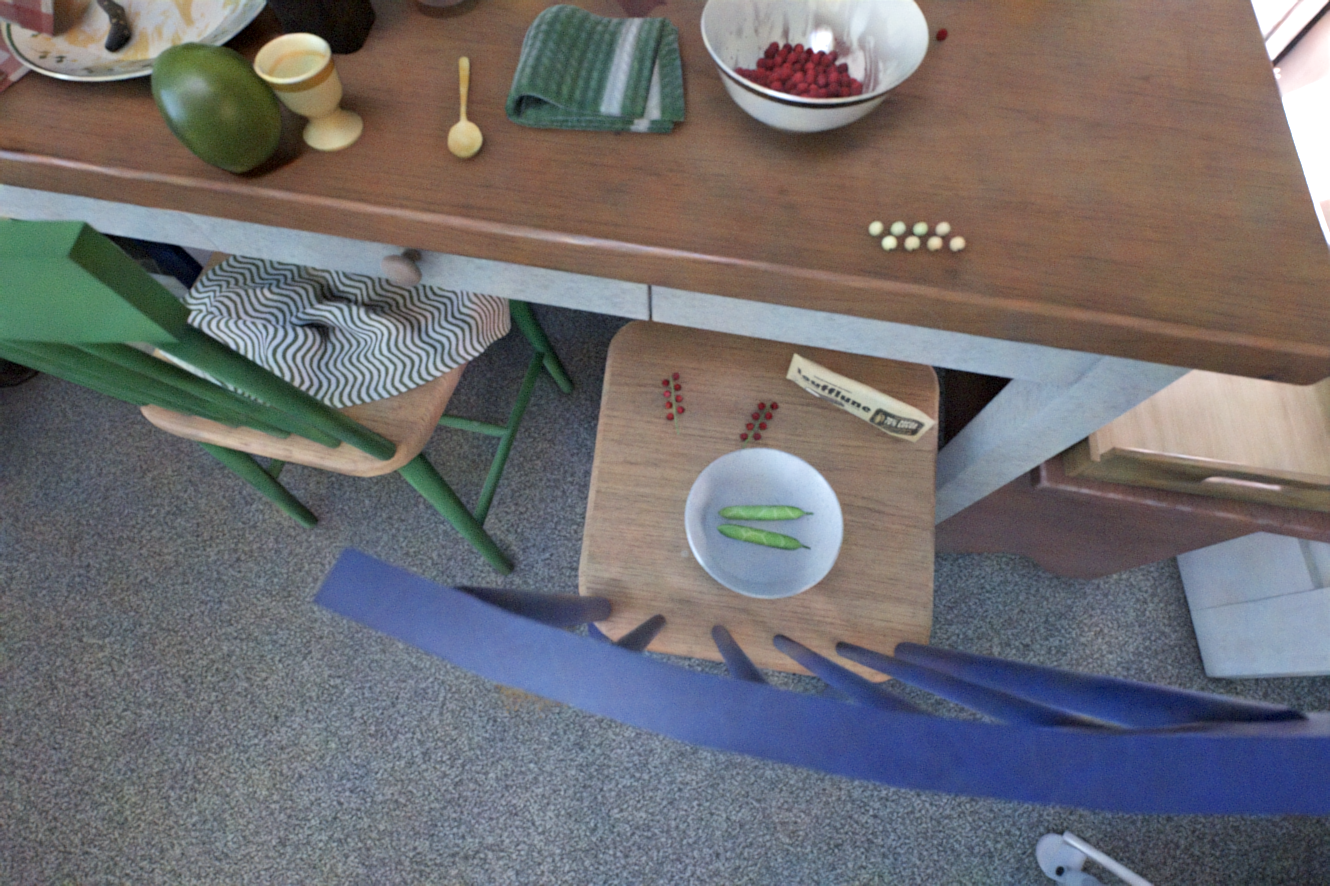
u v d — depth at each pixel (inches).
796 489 24.12
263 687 39.06
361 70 18.78
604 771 36.96
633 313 20.93
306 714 38.39
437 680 39.15
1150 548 34.12
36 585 41.85
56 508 44.11
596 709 7.70
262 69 15.61
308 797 36.53
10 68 18.84
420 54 19.06
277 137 16.54
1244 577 36.58
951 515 32.44
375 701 38.67
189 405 21.45
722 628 21.60
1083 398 20.24
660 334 28.68
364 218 16.87
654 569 24.16
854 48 17.58
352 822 35.99
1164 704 11.05
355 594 8.31
